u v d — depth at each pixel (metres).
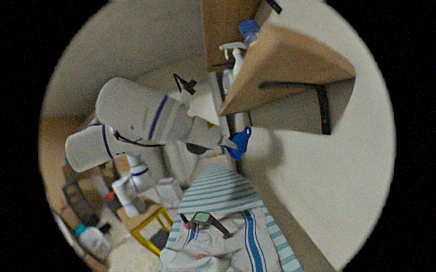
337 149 0.118
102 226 0.671
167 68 1.604
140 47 0.825
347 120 0.085
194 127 0.202
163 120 0.151
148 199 0.733
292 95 0.223
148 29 0.583
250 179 0.927
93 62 0.468
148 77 1.607
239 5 0.122
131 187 0.546
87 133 0.114
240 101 0.243
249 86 0.129
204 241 0.218
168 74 1.634
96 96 1.182
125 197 0.492
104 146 0.145
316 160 0.185
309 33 0.073
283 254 0.118
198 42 1.175
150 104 0.136
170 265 0.120
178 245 0.203
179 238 0.231
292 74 0.086
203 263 0.133
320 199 0.161
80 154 0.094
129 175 1.363
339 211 0.090
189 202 0.427
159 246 0.564
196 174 2.714
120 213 0.504
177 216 0.340
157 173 1.588
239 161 1.323
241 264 0.128
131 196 0.534
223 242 0.207
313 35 0.068
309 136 0.201
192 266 0.125
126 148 0.197
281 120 0.314
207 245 0.202
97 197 1.321
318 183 0.176
